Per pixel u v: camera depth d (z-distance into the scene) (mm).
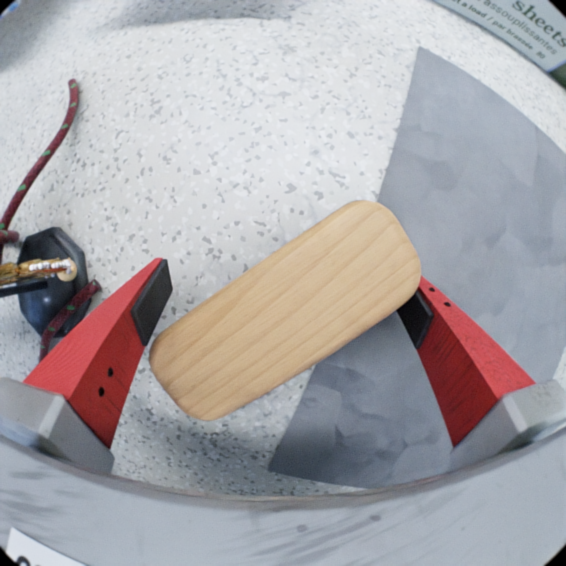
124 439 126
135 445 126
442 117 107
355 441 124
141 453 127
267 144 111
